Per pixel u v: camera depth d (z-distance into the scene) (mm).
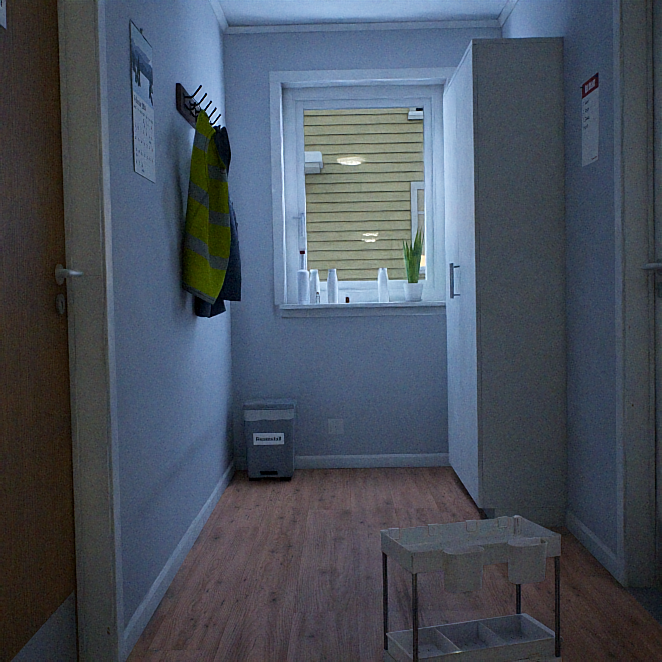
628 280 2838
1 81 1844
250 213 4908
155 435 2889
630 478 2864
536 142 3575
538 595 2831
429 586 2940
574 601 2769
